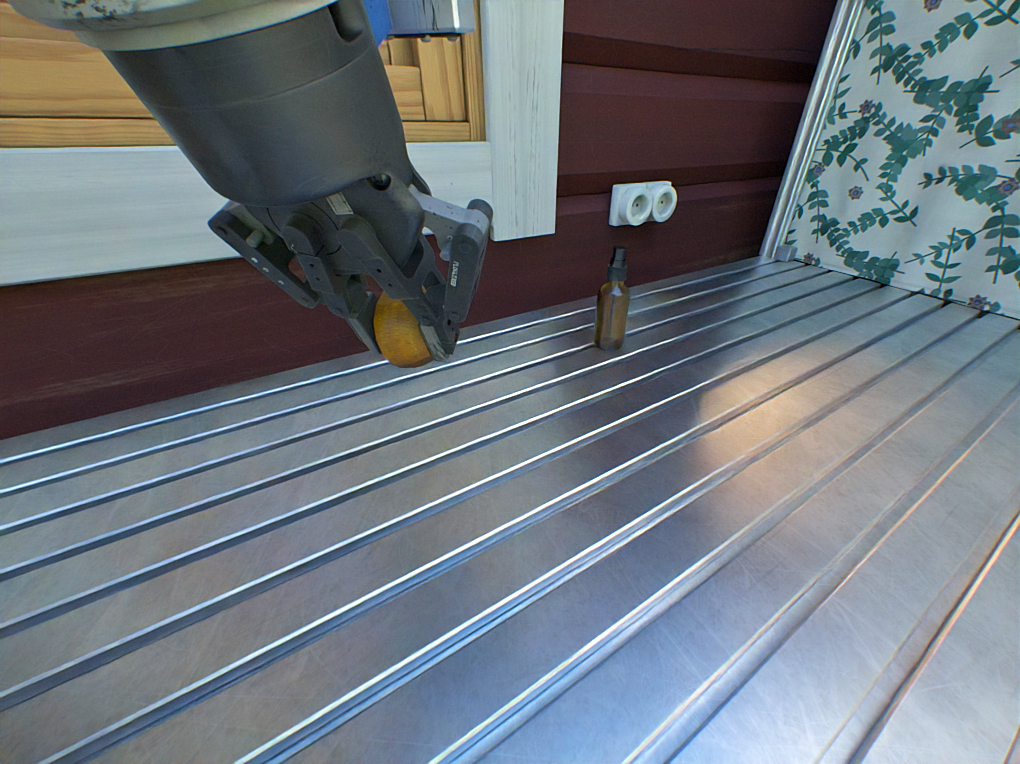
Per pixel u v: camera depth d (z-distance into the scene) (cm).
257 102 10.9
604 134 64.2
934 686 19.7
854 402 39.7
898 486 30.5
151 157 38.0
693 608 22.7
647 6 58.4
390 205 15.5
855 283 69.5
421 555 25.3
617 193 68.6
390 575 24.1
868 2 62.4
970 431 37.9
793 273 73.7
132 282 42.6
